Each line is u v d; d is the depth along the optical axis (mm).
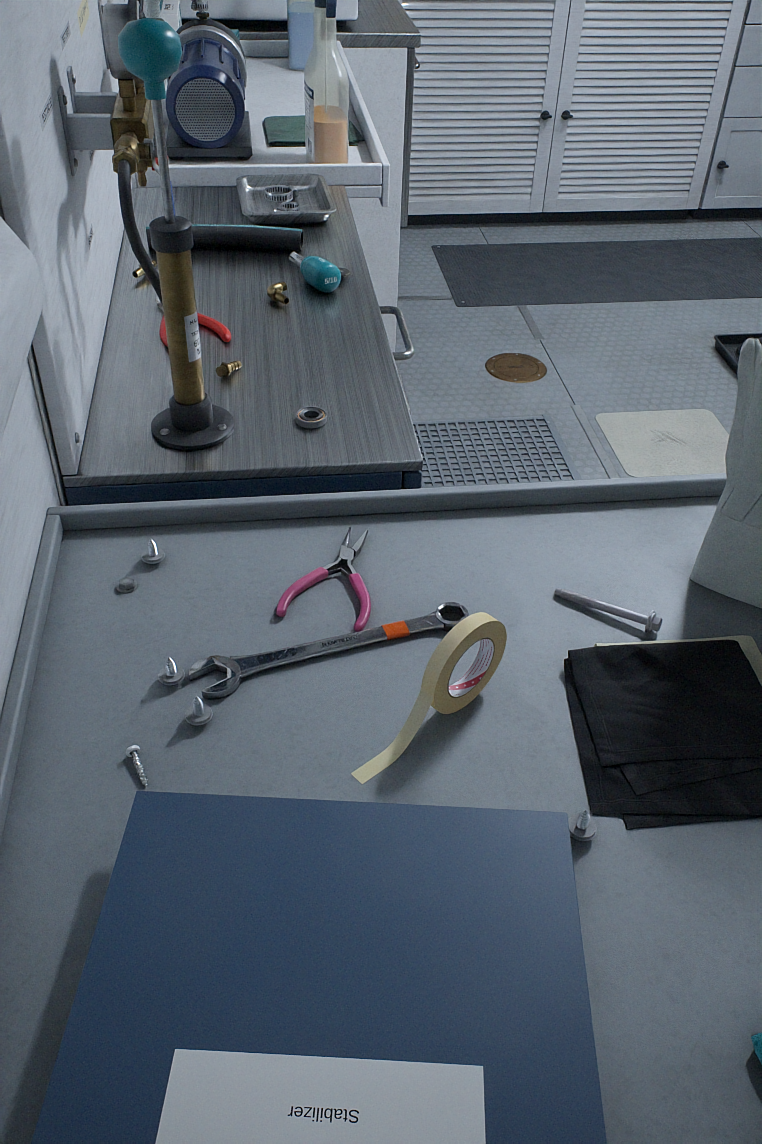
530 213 3803
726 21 3405
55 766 652
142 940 524
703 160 3694
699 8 3363
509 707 704
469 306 3226
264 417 971
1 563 685
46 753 660
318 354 1076
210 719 680
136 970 511
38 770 649
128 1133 452
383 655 741
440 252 3563
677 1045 523
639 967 556
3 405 561
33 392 815
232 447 928
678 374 2911
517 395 2788
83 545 832
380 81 2276
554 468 2498
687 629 774
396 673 727
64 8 975
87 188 1042
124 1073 472
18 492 745
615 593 804
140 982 506
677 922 578
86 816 622
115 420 958
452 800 640
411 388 2801
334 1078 472
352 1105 462
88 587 791
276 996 502
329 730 683
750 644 747
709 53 3467
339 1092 467
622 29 3378
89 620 761
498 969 516
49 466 858
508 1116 461
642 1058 517
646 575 823
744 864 610
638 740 673
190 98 1536
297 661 729
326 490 928
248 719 688
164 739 672
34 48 817
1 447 704
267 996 502
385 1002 501
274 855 566
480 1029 491
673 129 3610
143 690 706
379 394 1013
